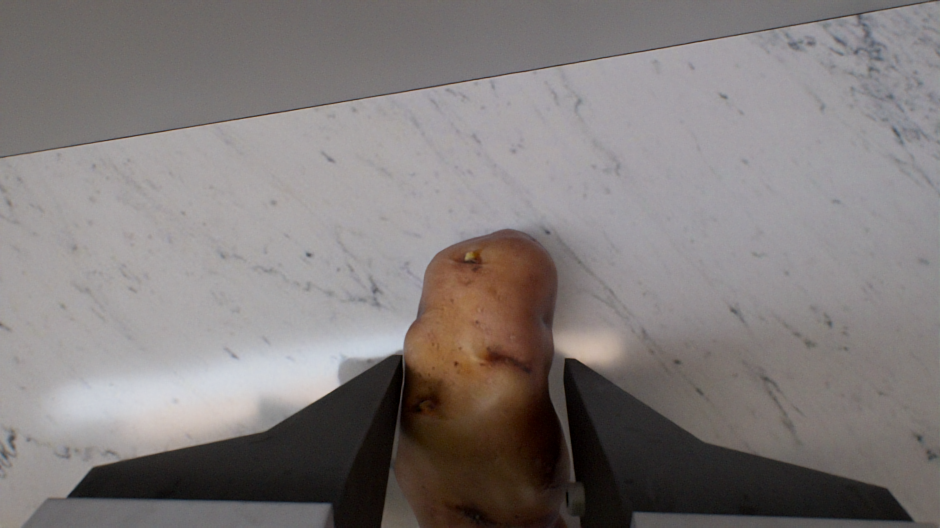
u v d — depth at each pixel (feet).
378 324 0.514
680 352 0.507
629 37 0.488
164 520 0.237
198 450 0.291
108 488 0.263
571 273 0.513
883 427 0.499
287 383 0.512
